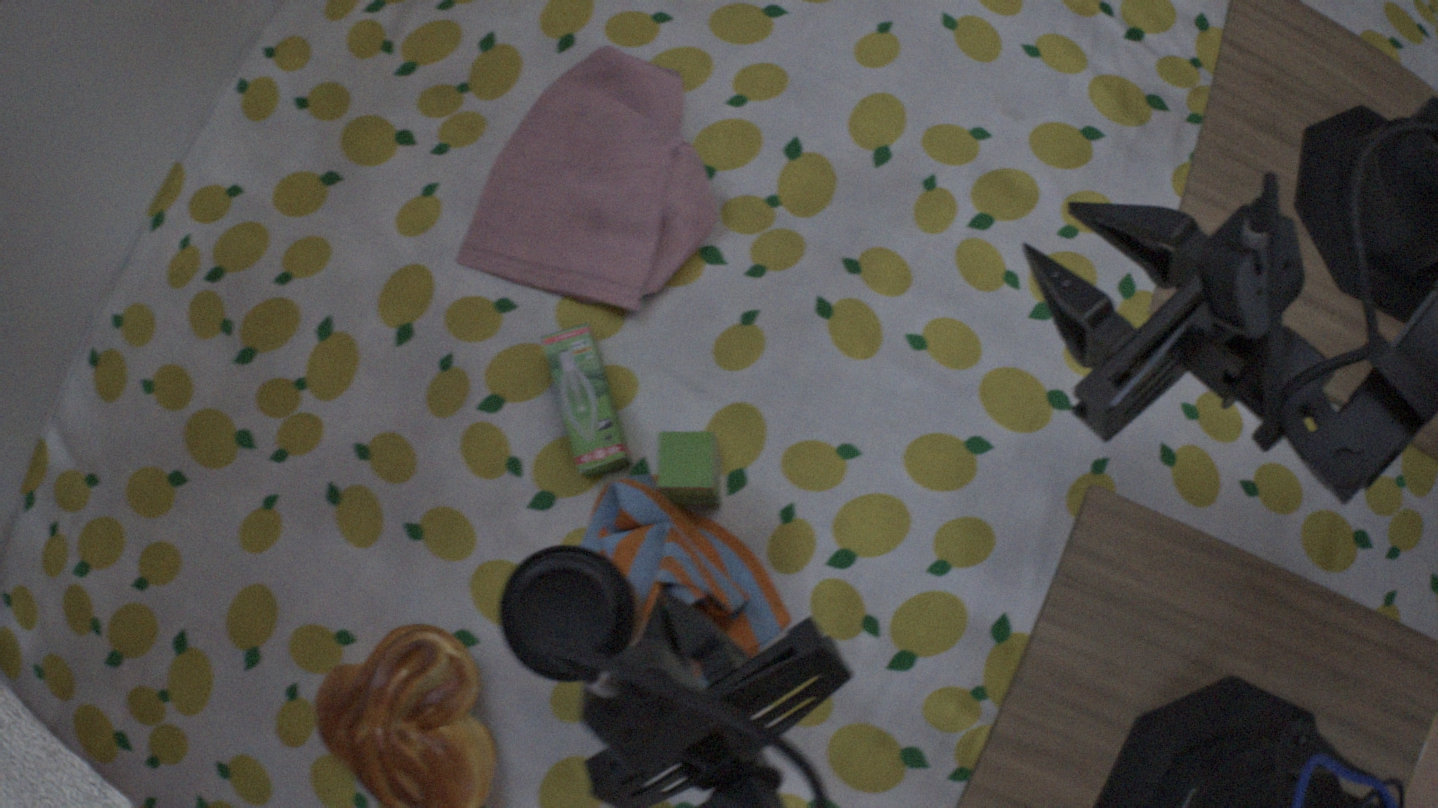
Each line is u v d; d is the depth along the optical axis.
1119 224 0.519
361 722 0.670
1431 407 0.372
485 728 0.697
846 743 0.695
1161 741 0.659
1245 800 0.578
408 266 0.794
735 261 0.780
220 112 0.843
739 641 0.702
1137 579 0.696
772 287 0.773
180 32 0.759
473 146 0.816
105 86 0.698
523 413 0.762
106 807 1.402
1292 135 0.768
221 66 0.837
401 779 0.658
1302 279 0.401
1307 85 0.778
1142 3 0.817
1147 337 0.477
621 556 0.699
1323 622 0.677
